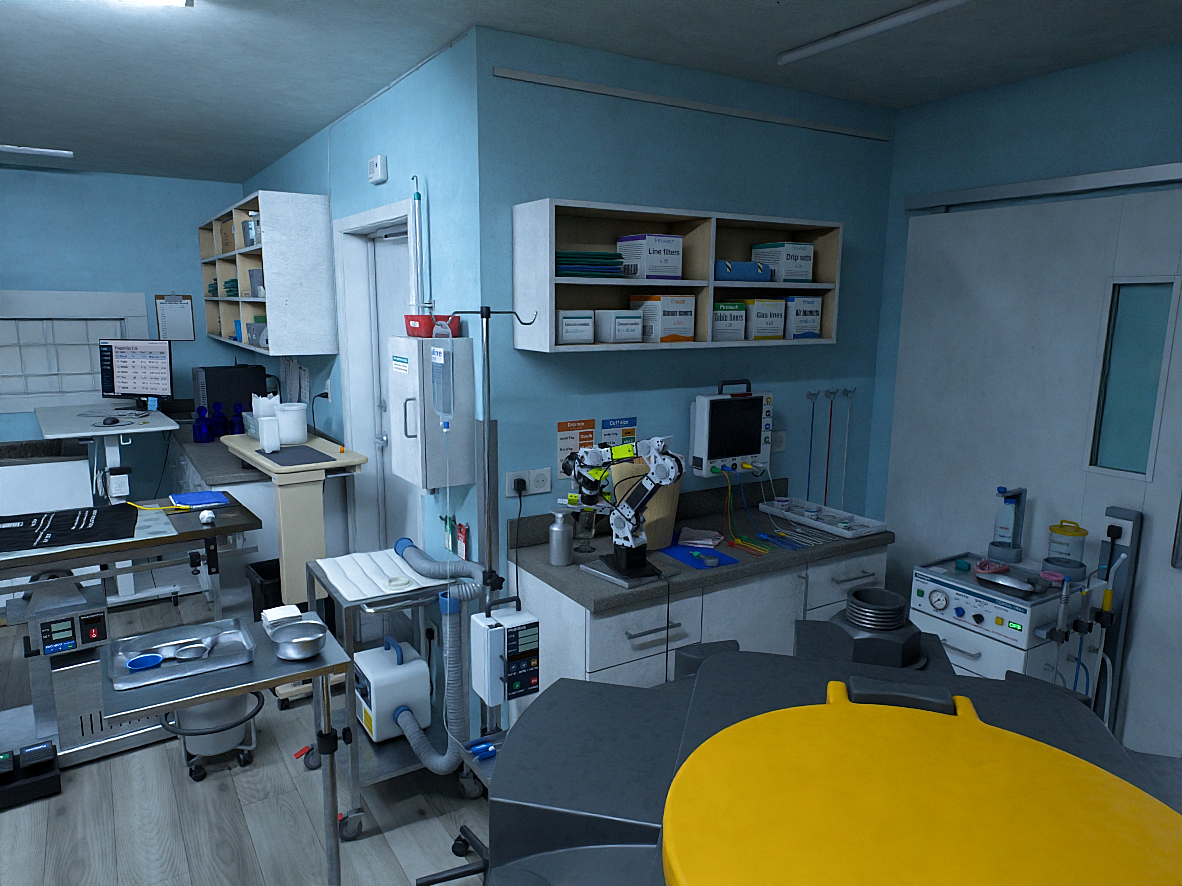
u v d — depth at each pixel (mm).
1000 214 2940
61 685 2922
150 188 5394
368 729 2810
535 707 1091
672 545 2720
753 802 772
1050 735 988
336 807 2009
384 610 2448
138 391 4843
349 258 3736
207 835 2625
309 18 2310
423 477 2553
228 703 2910
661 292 2840
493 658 2050
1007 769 832
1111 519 2636
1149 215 2543
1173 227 2492
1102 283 2673
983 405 3060
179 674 1707
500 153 2444
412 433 2582
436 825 2675
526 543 2698
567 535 2488
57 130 3946
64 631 2922
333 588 2605
